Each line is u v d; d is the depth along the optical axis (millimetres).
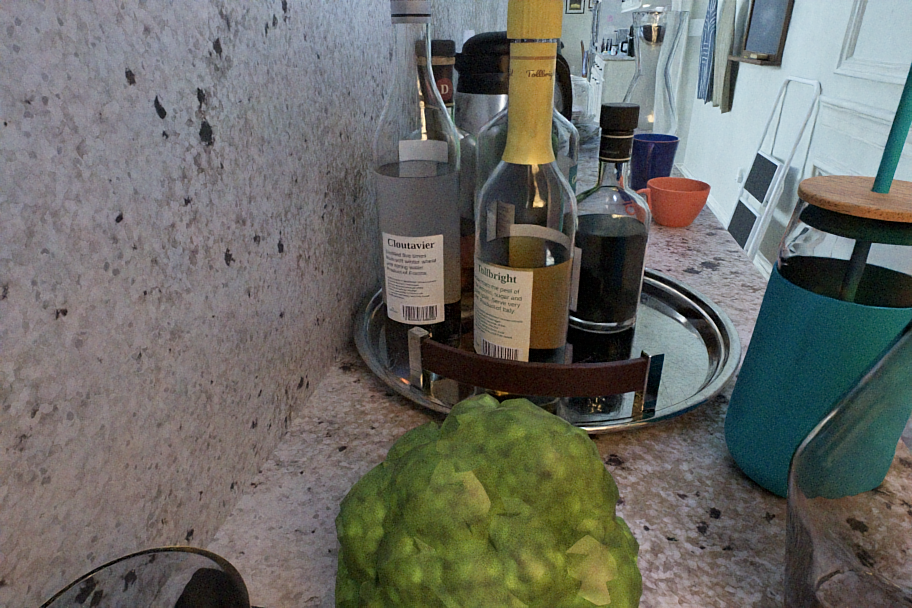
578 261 557
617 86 5957
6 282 207
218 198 335
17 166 209
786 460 354
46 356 226
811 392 334
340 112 511
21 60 207
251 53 359
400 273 476
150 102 274
